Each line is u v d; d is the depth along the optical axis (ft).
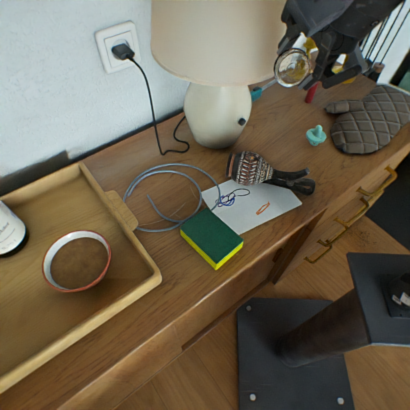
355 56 1.105
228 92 1.870
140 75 2.103
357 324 1.891
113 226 1.866
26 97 1.734
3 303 1.592
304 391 3.526
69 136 2.090
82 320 1.548
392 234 4.780
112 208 1.809
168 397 3.511
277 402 3.462
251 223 1.910
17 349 1.468
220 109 1.924
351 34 1.009
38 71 1.677
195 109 1.981
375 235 4.773
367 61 1.115
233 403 3.485
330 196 2.043
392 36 4.203
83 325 1.430
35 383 1.405
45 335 1.505
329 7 0.835
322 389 3.540
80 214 1.913
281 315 4.016
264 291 4.239
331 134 2.380
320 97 2.660
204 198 2.016
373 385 3.604
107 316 1.517
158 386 3.572
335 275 4.386
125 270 1.704
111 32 1.742
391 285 1.656
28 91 1.718
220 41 1.382
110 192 1.889
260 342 3.823
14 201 1.904
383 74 5.008
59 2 1.515
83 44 1.725
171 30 1.440
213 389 3.562
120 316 1.580
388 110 2.448
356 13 0.927
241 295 3.428
